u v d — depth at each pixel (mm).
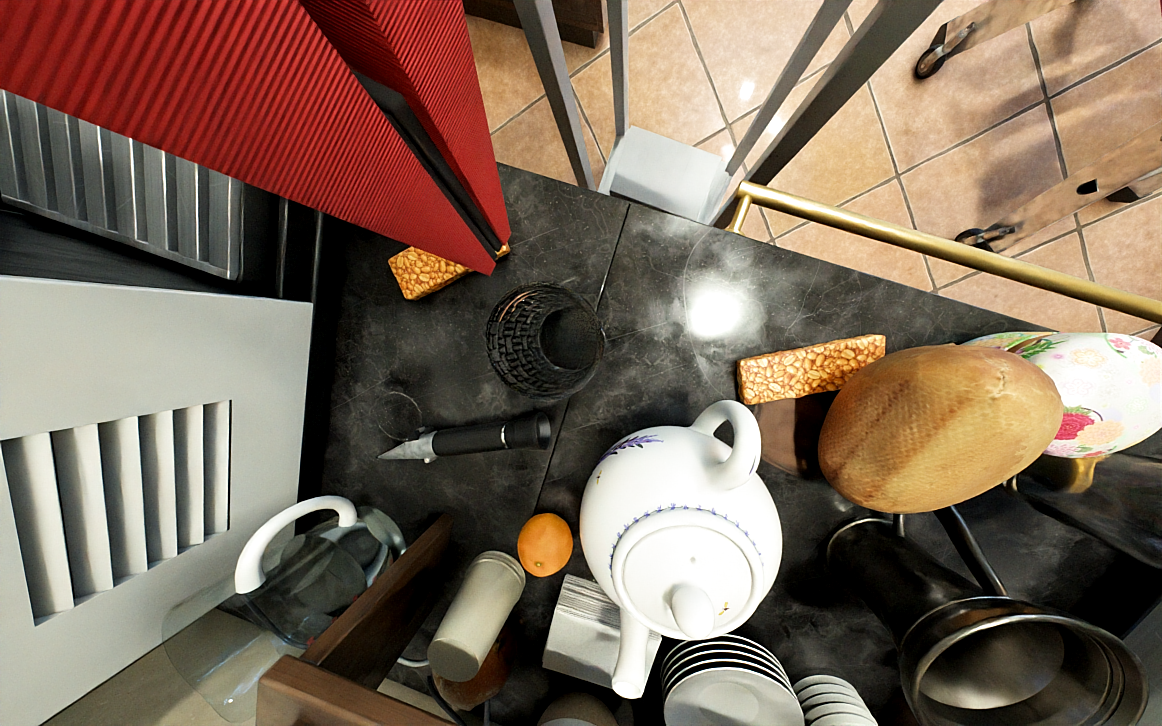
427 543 294
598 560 199
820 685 313
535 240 265
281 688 172
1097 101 891
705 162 834
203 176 217
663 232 251
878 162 986
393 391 314
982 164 954
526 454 310
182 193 218
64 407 165
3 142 227
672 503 178
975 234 938
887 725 312
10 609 169
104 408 178
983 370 149
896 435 188
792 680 327
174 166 220
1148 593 240
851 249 1047
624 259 259
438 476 329
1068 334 183
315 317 278
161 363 194
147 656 367
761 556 178
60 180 228
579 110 1063
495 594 297
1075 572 266
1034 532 264
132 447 195
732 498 179
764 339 258
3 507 157
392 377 311
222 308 214
